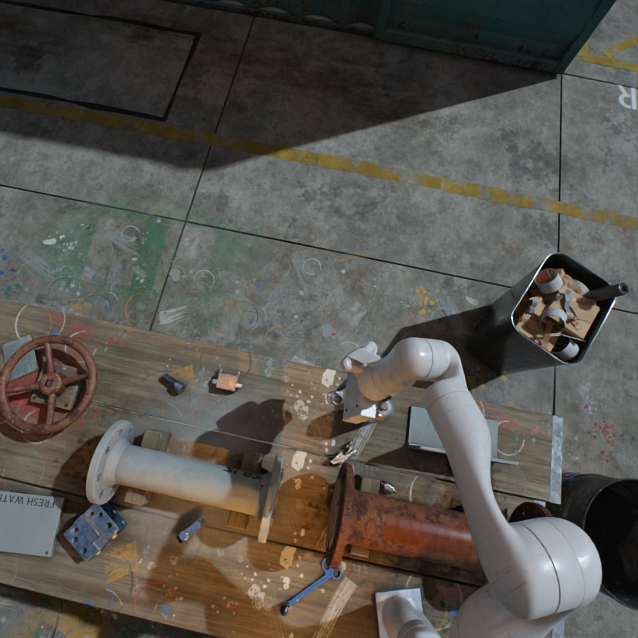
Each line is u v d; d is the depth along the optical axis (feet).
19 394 3.595
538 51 7.731
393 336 6.423
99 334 3.775
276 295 6.556
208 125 7.478
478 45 7.824
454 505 3.431
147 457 3.045
